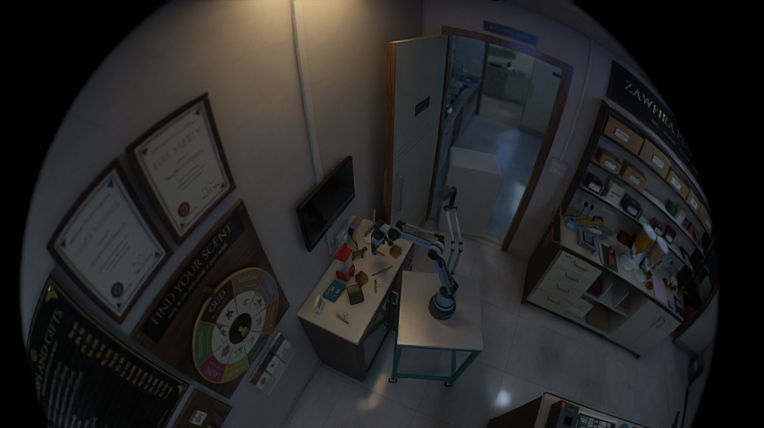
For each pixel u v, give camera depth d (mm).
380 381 2284
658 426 1627
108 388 554
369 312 1667
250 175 919
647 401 1856
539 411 1258
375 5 958
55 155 216
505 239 2868
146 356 722
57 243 315
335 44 929
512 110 5435
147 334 696
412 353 2408
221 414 1211
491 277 2806
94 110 279
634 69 709
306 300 1718
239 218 940
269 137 914
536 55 1280
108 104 313
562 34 985
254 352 1298
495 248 3015
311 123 1065
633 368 2111
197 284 857
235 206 899
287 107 914
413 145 1864
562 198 2123
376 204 2214
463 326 1607
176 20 310
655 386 1922
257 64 675
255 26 558
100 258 470
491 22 1233
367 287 1758
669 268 1711
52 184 249
